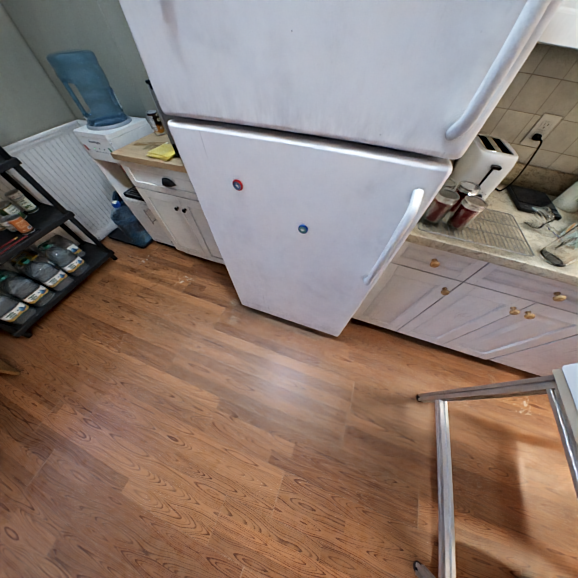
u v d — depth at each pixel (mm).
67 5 911
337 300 941
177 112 482
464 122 298
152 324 1425
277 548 830
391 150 424
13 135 1210
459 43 265
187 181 1065
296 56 335
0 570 732
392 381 1243
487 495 934
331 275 803
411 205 439
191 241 1558
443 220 740
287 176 525
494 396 743
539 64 626
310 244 702
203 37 351
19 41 1091
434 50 278
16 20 1025
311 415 1129
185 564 791
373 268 626
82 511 867
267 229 715
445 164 395
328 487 952
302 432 1081
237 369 1264
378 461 1014
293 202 585
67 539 810
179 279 1664
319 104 379
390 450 1041
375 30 282
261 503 914
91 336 1359
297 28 307
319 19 291
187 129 510
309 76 351
